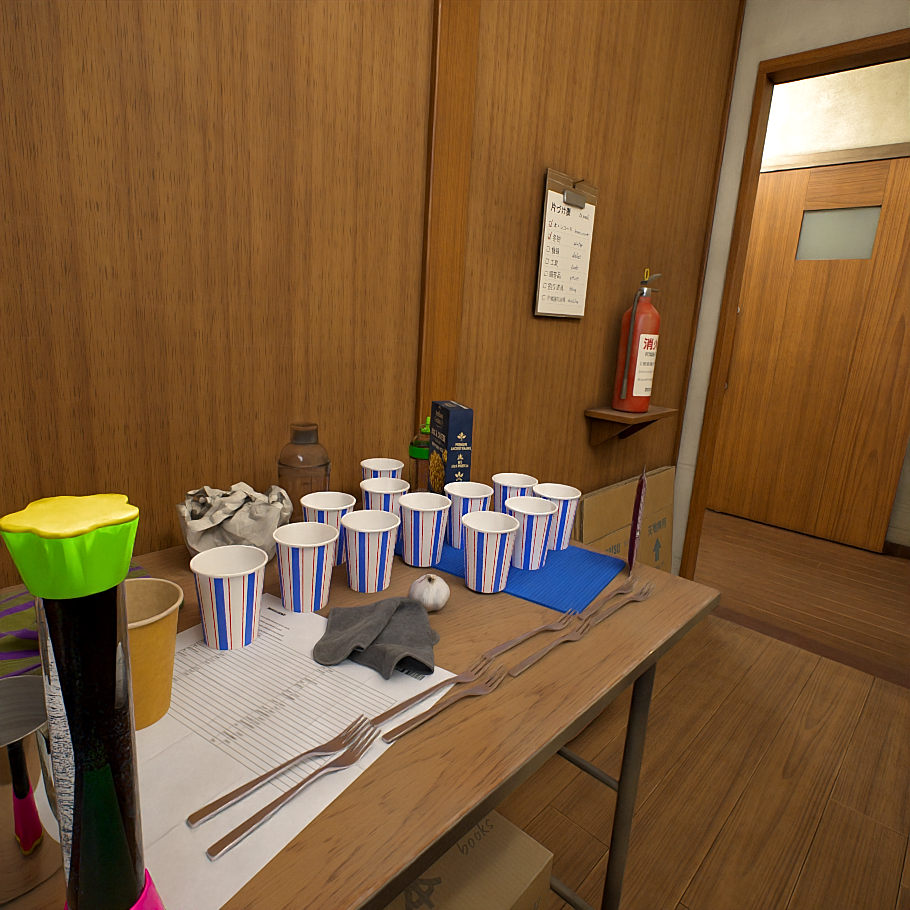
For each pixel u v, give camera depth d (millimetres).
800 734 1681
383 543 759
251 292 935
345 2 957
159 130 795
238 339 934
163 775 459
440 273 1209
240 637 629
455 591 794
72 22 704
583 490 1882
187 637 648
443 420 1006
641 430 2117
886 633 2291
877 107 2961
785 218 3241
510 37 1248
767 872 1244
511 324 1442
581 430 1798
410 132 1104
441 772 479
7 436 736
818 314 3190
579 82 1453
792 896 1194
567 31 1382
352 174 1029
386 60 1035
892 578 2825
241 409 961
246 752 487
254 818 418
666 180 1887
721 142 2120
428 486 1097
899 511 3100
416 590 724
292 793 439
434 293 1208
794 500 3382
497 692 585
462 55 1139
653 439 2212
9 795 346
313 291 1017
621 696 1805
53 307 746
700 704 1789
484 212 1294
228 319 916
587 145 1530
